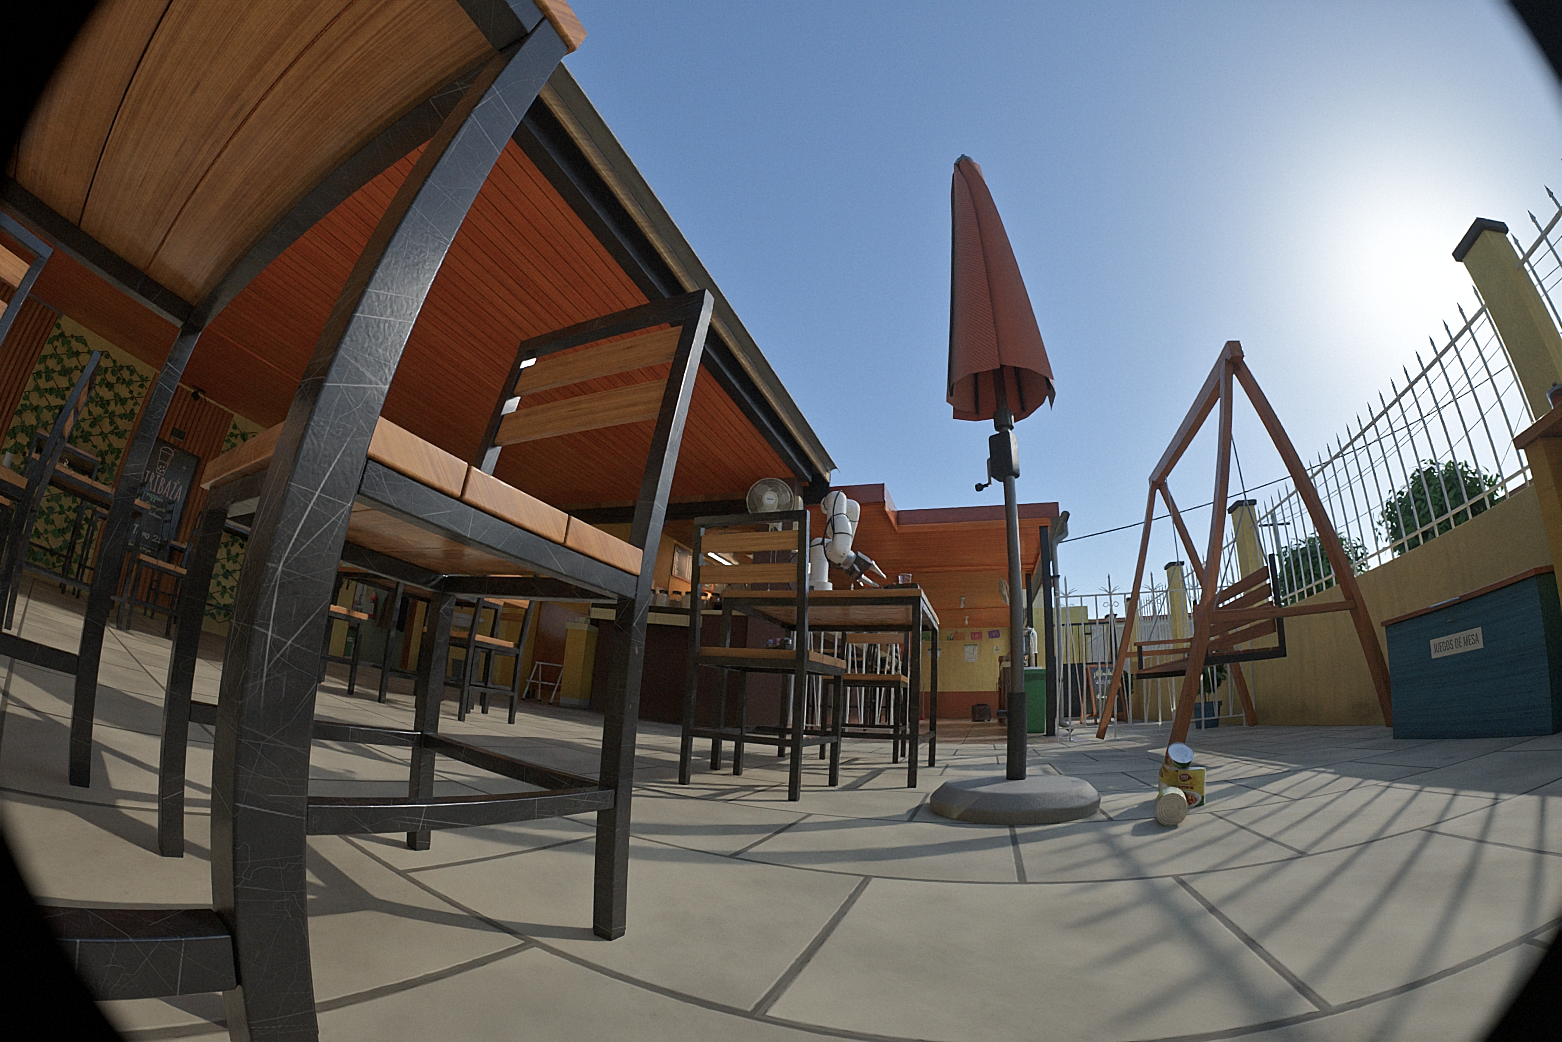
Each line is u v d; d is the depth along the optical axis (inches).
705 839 39.41
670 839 38.20
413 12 9.84
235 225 15.62
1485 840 14.13
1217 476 90.17
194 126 10.50
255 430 172.34
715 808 51.98
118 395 110.42
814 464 195.48
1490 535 49.08
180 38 7.25
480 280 106.59
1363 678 84.25
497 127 10.00
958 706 480.14
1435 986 6.87
